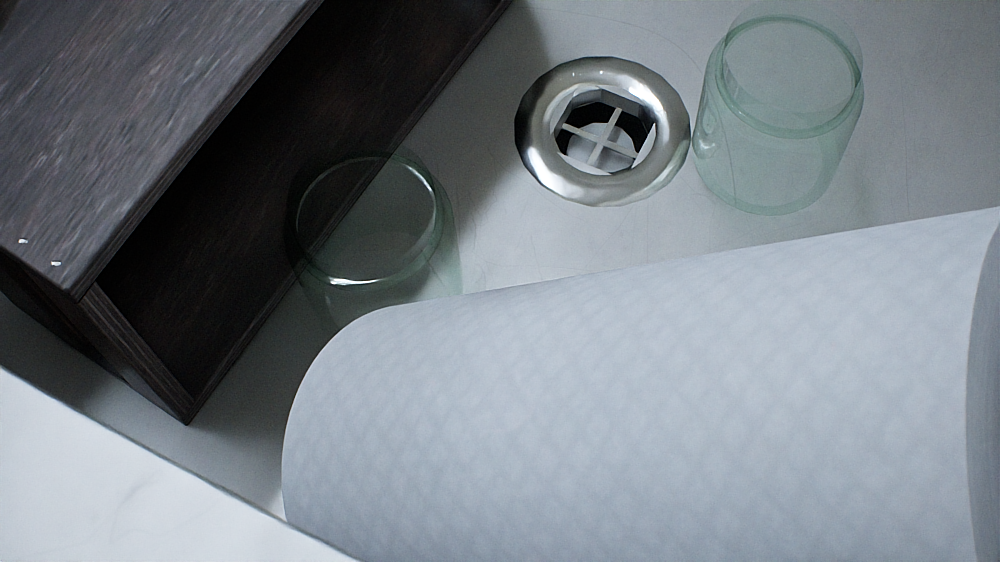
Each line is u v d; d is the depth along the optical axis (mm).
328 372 400
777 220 527
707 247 523
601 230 528
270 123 542
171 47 401
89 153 387
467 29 557
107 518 183
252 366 510
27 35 407
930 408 247
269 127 541
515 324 353
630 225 528
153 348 503
